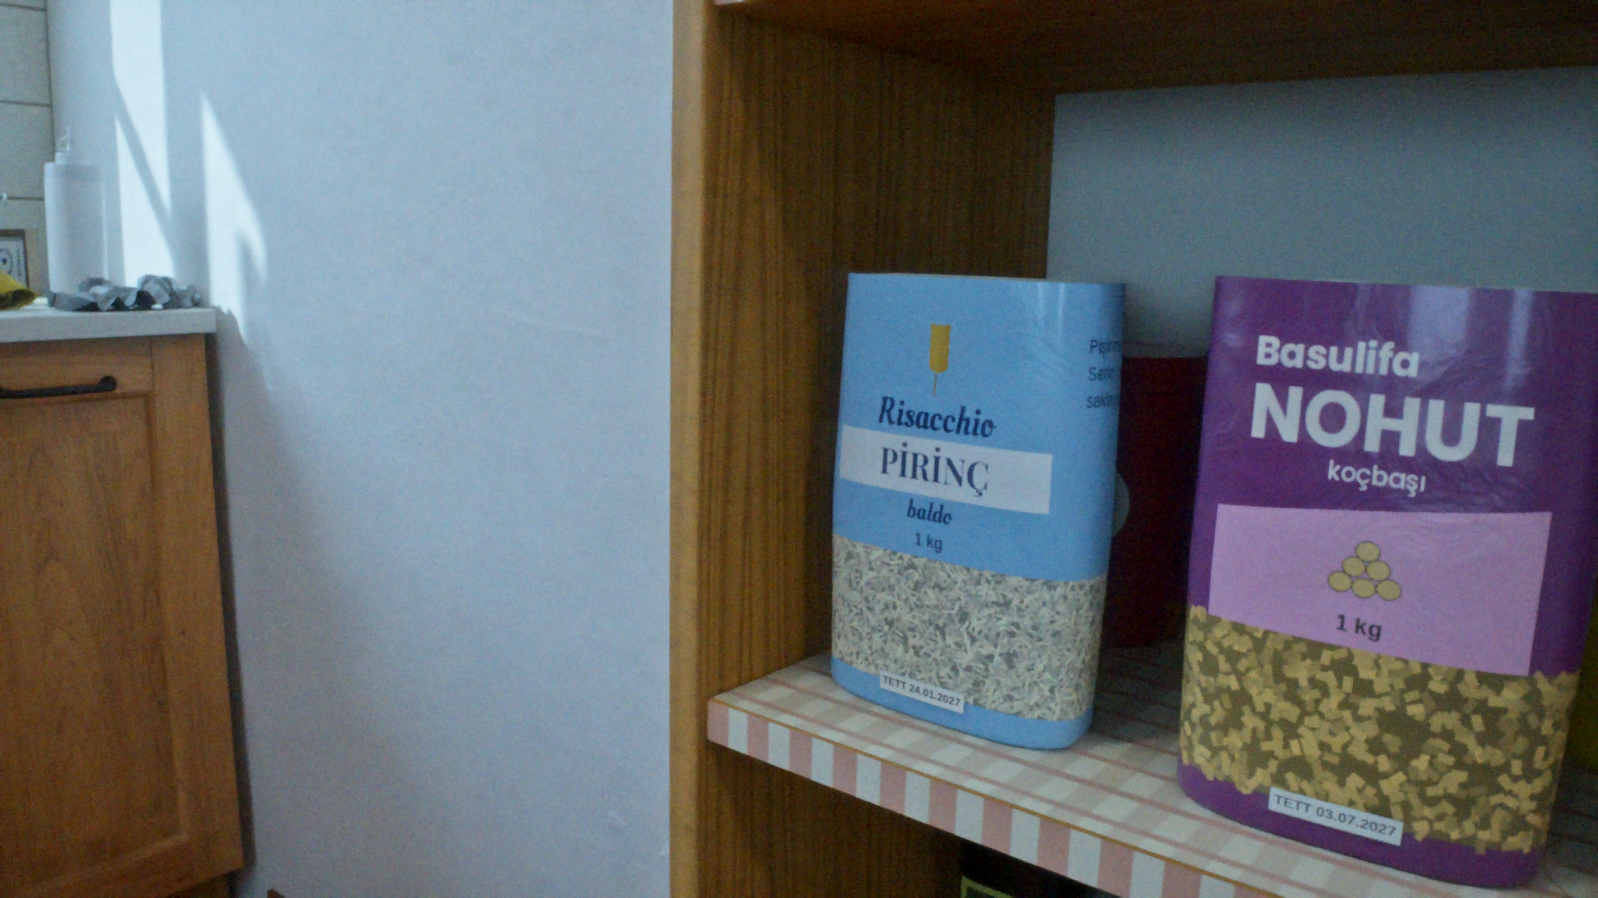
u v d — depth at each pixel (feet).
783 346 1.765
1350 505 1.241
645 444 3.329
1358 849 1.279
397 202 3.984
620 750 3.570
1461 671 1.195
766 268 1.712
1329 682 1.273
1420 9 1.416
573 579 3.613
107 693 4.780
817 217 1.789
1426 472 1.192
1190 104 2.160
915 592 1.630
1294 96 2.040
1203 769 1.393
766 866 1.900
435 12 3.722
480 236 3.706
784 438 1.795
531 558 3.738
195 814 5.136
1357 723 1.261
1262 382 1.292
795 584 1.864
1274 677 1.313
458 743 4.151
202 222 4.963
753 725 1.666
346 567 4.509
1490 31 1.527
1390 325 1.201
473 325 3.786
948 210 2.074
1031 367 1.485
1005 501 1.524
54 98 5.927
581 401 3.486
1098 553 1.525
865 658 1.709
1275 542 1.297
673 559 1.713
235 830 5.295
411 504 4.153
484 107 3.617
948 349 1.553
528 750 3.880
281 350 4.637
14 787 4.543
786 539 1.831
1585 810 1.403
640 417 3.329
